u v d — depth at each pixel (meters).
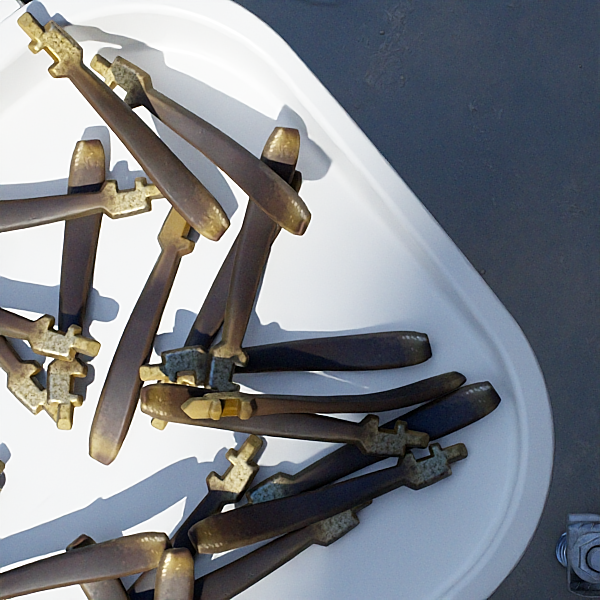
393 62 0.793
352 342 0.445
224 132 0.454
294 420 0.433
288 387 0.448
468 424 0.441
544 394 0.437
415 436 0.437
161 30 0.444
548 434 0.437
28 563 0.432
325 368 0.445
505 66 0.793
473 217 0.786
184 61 0.456
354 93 0.792
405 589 0.442
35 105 0.456
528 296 0.782
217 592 0.437
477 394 0.439
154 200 0.453
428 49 0.794
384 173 0.433
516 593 0.770
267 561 0.438
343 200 0.452
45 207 0.445
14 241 0.453
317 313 0.449
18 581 0.430
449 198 0.787
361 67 0.793
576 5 0.795
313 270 0.451
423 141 0.790
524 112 0.790
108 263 0.451
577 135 0.789
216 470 0.446
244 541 0.429
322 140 0.444
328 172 0.453
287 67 0.431
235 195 0.453
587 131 0.789
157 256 0.451
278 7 0.797
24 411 0.448
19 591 0.430
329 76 0.793
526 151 0.789
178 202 0.442
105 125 0.455
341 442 0.436
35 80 0.451
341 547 0.443
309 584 0.443
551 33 0.794
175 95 0.455
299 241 0.451
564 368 0.779
